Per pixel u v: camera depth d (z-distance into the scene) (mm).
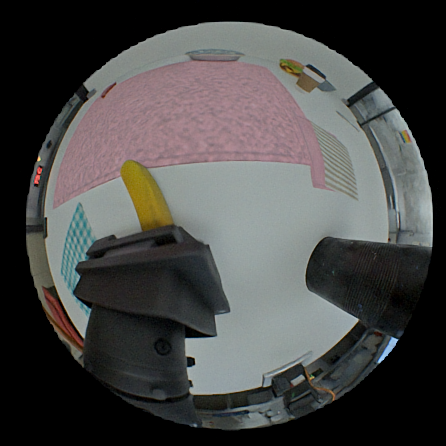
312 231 149
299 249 145
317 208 151
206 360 125
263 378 136
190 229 124
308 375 93
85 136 75
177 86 109
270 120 135
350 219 169
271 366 148
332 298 95
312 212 149
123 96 86
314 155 146
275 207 139
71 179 77
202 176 125
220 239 129
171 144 114
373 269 53
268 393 453
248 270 134
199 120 119
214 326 57
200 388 119
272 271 139
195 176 124
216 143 123
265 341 141
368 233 193
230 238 130
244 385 140
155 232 52
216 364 128
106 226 105
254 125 131
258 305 137
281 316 143
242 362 136
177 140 115
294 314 148
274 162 139
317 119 161
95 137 85
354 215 173
